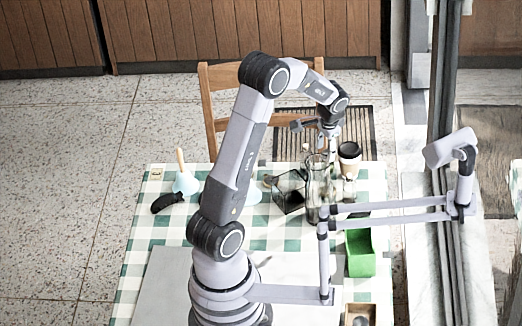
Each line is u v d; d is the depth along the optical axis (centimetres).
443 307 229.7
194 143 369.7
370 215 227.2
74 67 410.0
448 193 162.4
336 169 241.5
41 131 384.0
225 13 380.4
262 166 244.6
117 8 381.3
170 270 216.3
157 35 390.8
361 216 223.4
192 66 405.9
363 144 360.7
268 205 232.8
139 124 382.3
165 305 207.8
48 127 385.8
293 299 182.7
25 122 390.0
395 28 382.6
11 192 354.4
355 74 398.6
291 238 223.1
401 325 290.0
